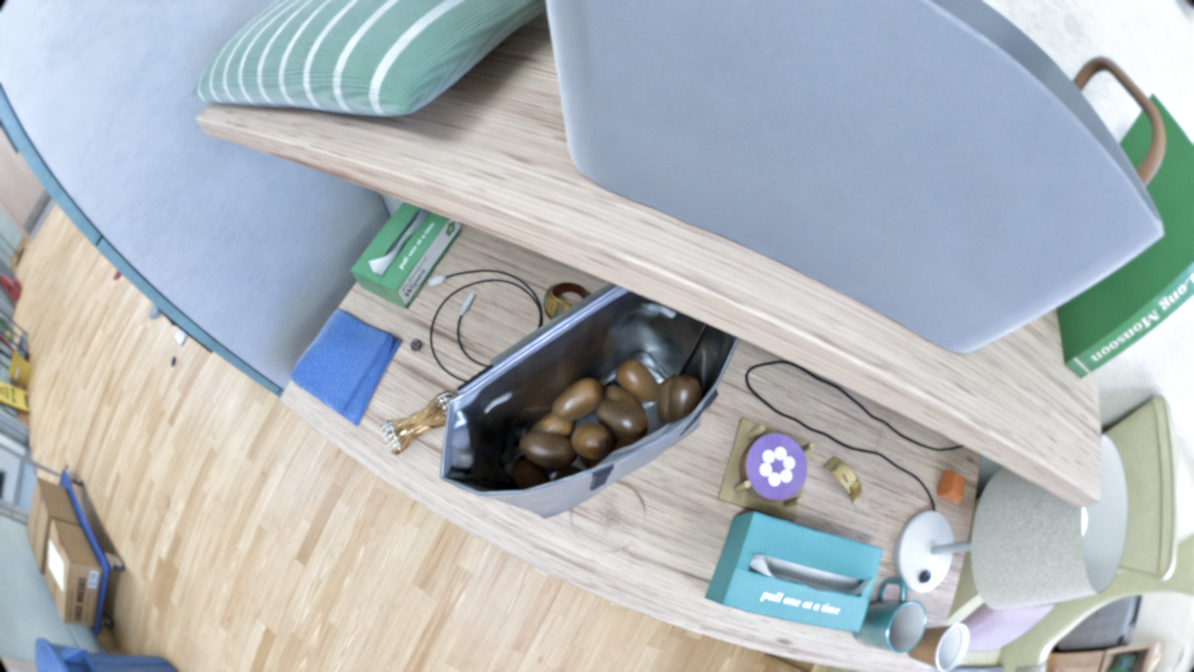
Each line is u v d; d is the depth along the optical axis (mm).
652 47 133
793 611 437
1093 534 241
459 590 1123
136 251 333
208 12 271
